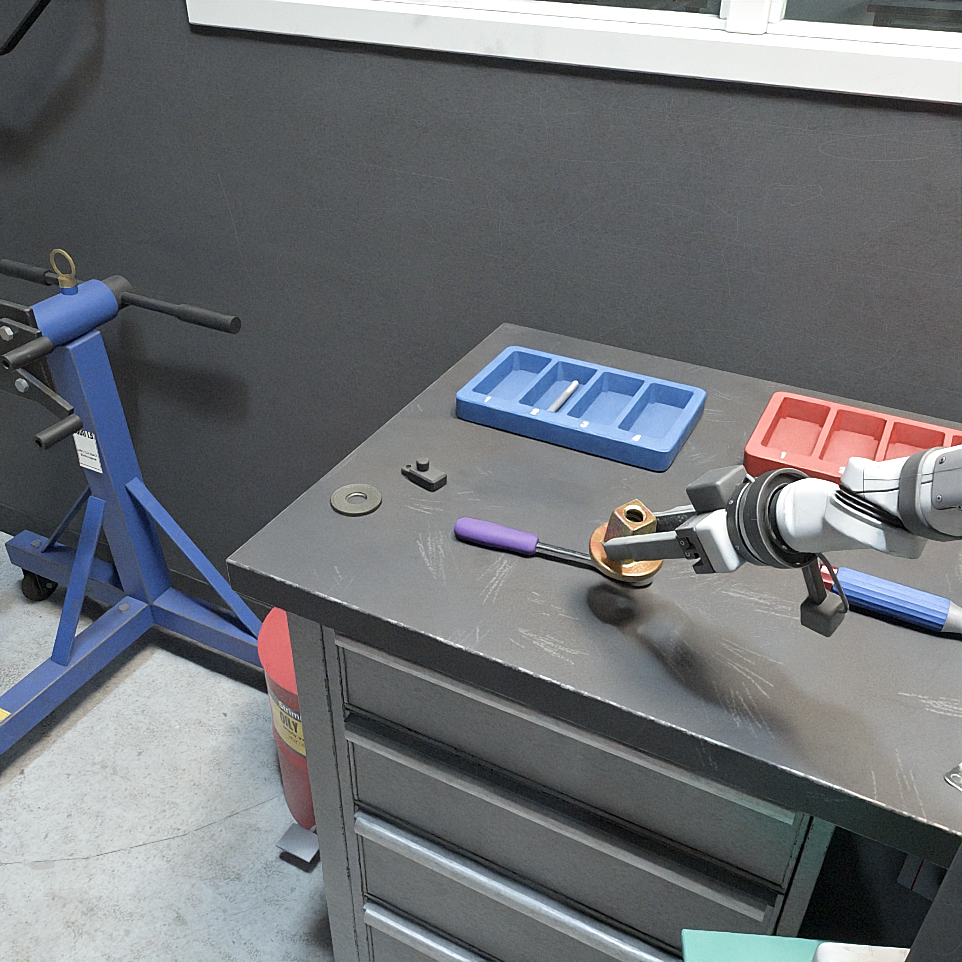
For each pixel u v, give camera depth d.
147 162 1.556
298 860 1.642
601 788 0.882
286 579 0.883
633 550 0.753
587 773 0.881
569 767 0.888
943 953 0.417
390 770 1.034
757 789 0.731
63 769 1.799
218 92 1.420
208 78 1.416
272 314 1.598
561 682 0.778
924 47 1.016
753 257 1.172
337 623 0.875
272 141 1.420
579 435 1.060
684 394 1.137
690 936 0.794
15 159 1.699
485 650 0.808
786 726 0.742
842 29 1.046
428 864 1.054
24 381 1.487
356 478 1.025
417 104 1.279
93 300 1.606
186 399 1.816
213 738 1.863
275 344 1.631
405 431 1.108
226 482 1.888
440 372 1.493
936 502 0.514
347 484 1.015
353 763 1.058
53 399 1.480
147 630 2.115
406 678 0.936
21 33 1.476
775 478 0.651
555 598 0.865
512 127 1.232
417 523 0.958
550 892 1.004
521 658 0.800
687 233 1.195
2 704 1.716
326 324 1.553
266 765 1.809
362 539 0.935
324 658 0.986
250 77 1.381
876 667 0.796
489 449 1.077
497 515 0.971
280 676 1.490
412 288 1.436
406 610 0.849
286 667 1.499
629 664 0.796
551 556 0.916
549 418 1.075
